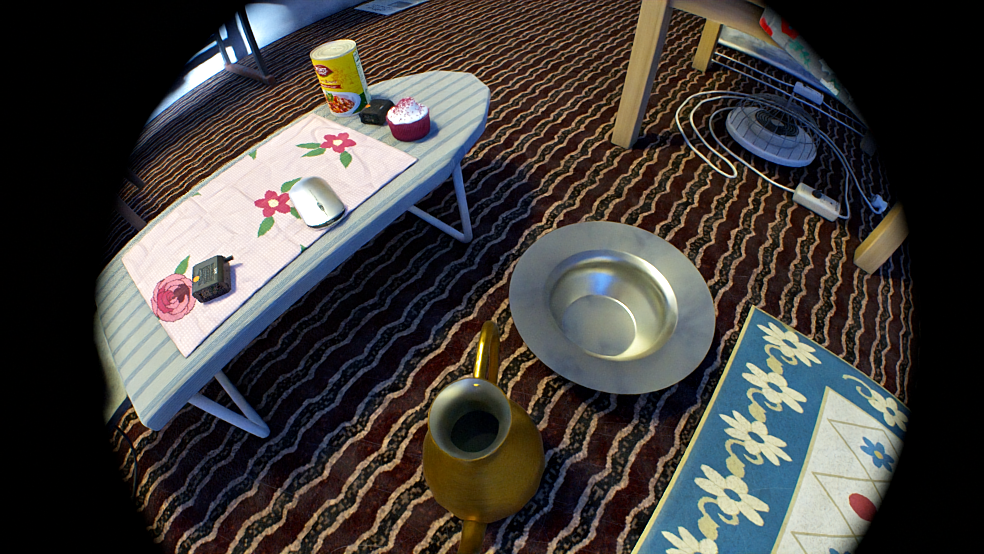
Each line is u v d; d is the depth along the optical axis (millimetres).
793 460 503
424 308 649
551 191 802
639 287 622
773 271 687
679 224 750
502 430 295
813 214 776
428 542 463
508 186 812
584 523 473
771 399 554
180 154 945
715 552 447
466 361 595
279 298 403
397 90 629
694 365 485
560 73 1096
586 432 535
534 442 389
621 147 888
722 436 527
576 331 618
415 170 506
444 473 356
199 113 1075
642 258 594
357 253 716
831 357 589
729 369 582
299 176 504
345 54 507
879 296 658
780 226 752
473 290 668
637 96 766
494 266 696
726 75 1131
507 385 574
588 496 491
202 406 398
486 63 1138
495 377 441
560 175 831
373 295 664
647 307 613
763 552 442
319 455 520
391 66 1146
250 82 1160
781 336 612
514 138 907
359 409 556
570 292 641
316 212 440
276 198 481
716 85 1085
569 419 546
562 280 623
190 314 385
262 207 473
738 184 822
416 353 604
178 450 516
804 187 781
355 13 1487
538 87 1047
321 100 1044
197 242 444
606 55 1176
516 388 571
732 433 528
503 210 773
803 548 439
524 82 1064
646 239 605
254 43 1003
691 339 511
